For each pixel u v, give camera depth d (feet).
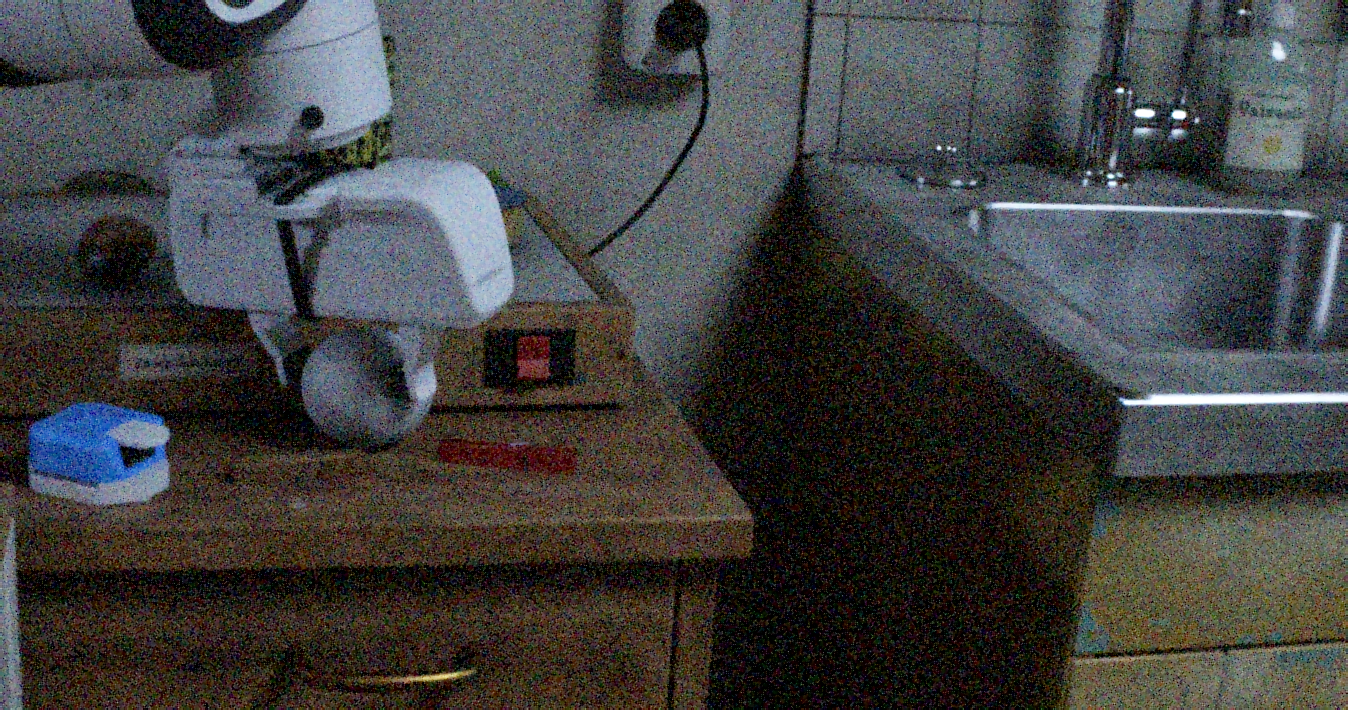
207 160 3.765
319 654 3.632
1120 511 3.922
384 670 3.668
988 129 5.664
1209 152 5.832
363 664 3.656
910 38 5.540
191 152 3.771
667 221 5.566
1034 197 5.290
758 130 5.549
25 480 3.575
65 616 3.509
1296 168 5.535
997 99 5.645
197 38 3.181
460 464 3.806
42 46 3.270
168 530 3.446
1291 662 4.115
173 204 3.784
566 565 3.687
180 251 3.816
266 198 3.653
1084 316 4.272
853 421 5.193
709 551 3.675
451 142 5.376
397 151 5.351
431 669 3.687
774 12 5.465
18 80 3.405
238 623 3.582
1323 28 5.802
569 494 3.704
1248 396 3.837
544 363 4.037
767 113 5.541
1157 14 5.677
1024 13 5.591
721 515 3.667
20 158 5.137
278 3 3.279
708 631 3.793
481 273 3.539
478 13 5.295
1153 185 5.532
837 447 5.311
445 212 3.481
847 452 5.237
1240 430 3.848
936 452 4.658
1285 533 4.023
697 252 5.609
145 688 3.579
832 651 5.350
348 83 3.503
